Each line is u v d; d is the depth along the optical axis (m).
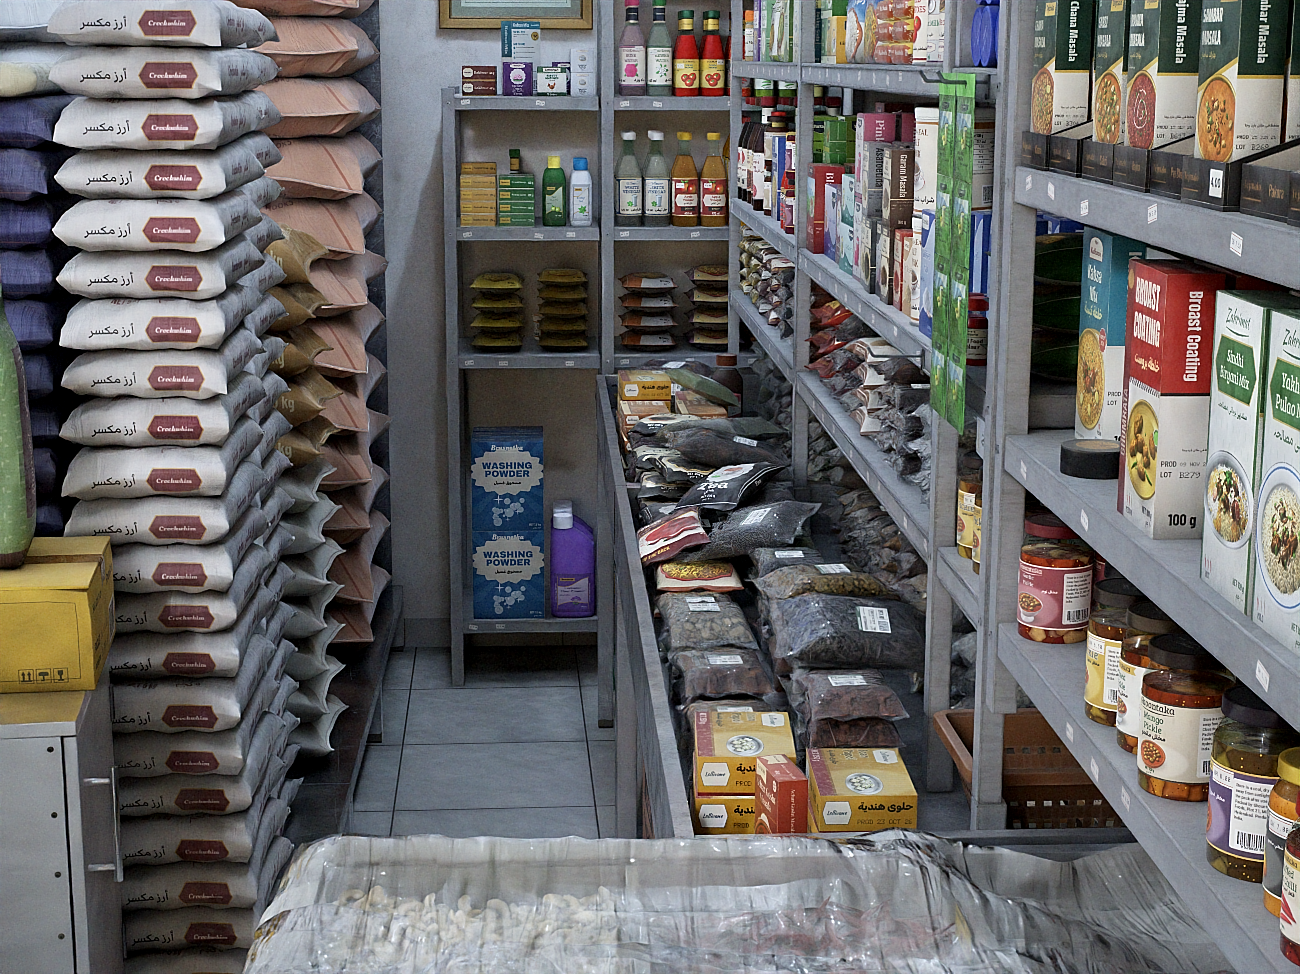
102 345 3.038
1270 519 1.311
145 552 3.105
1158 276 1.555
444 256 5.270
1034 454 1.911
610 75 5.201
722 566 3.180
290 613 4.007
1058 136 1.821
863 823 2.175
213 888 3.215
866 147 2.984
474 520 5.432
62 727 2.649
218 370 3.066
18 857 2.673
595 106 5.218
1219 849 1.417
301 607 4.266
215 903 3.231
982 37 2.150
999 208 2.018
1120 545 1.610
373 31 5.514
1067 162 1.791
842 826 2.175
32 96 3.084
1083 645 1.970
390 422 5.573
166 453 3.080
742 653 2.617
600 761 4.919
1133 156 1.598
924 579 2.813
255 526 3.403
